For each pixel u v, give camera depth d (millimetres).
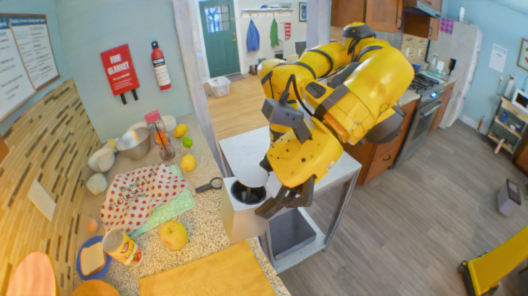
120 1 610
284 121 246
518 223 908
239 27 4291
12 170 199
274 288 375
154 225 504
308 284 1071
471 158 1884
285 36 4975
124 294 318
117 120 906
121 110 895
